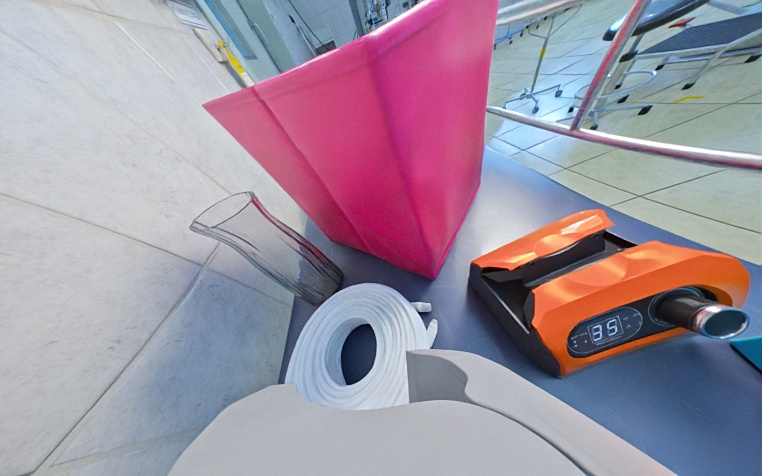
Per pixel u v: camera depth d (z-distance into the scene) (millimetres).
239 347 346
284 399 63
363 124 135
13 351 204
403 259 295
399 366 188
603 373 193
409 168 158
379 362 203
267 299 436
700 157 253
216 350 315
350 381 244
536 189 359
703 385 181
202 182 406
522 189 369
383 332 215
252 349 366
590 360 173
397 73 119
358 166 173
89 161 285
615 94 1478
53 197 250
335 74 118
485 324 240
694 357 191
